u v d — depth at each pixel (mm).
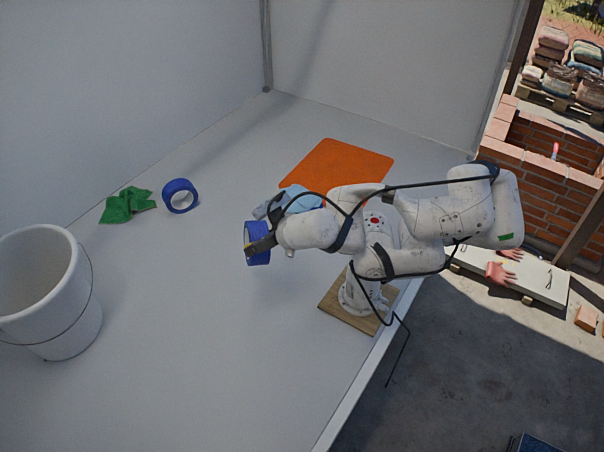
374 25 1508
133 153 1453
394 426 1607
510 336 1898
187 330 1040
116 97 1285
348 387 931
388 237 856
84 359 970
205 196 1424
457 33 1346
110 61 1204
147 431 848
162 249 1244
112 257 1219
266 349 1004
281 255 1228
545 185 2065
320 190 1443
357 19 1531
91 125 1245
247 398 912
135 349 996
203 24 1474
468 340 1892
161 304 1098
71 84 1120
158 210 1373
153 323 1053
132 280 1156
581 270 2189
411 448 1538
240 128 1750
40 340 855
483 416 1619
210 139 1689
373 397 1702
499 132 2253
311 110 1863
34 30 949
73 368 950
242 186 1463
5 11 859
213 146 1651
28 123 1051
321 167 1540
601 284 2110
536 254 2285
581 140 2511
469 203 717
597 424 1541
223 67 1680
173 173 1522
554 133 2605
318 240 723
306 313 1081
